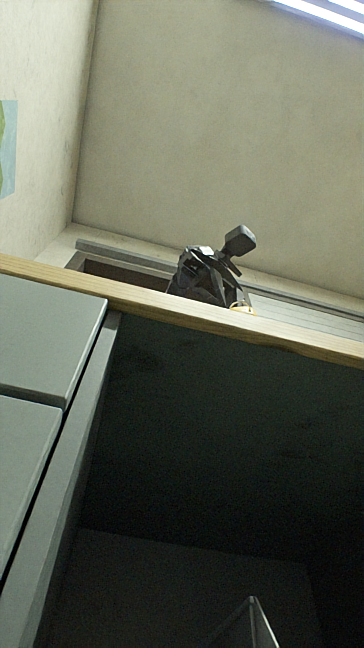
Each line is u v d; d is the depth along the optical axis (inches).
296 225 85.18
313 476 23.82
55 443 16.06
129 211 85.13
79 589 25.40
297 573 30.35
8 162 45.79
